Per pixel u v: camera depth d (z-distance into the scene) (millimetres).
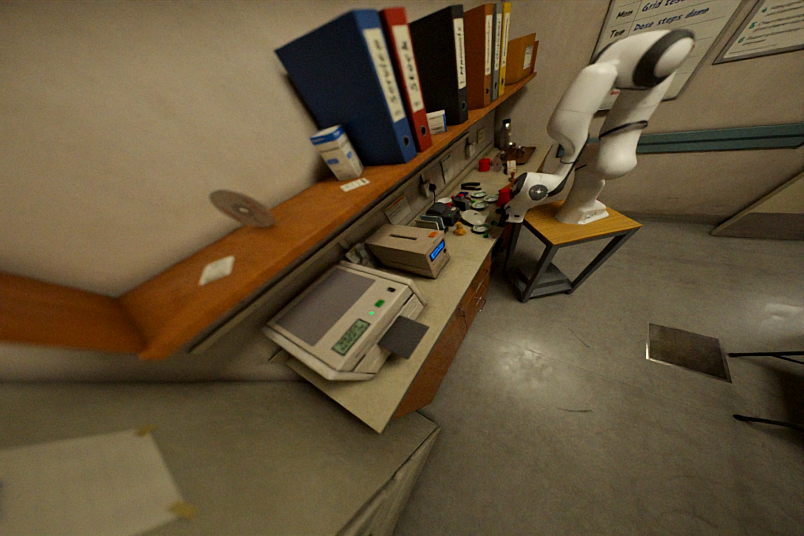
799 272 1358
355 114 519
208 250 467
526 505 927
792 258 1429
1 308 228
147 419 388
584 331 1383
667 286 1475
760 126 1206
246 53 439
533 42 1162
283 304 711
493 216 1154
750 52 1023
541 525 881
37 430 294
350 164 567
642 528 826
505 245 1945
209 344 552
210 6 381
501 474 1009
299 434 540
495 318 1581
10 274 309
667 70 464
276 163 552
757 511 799
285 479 392
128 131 356
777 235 1523
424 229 831
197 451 369
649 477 909
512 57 1091
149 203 401
